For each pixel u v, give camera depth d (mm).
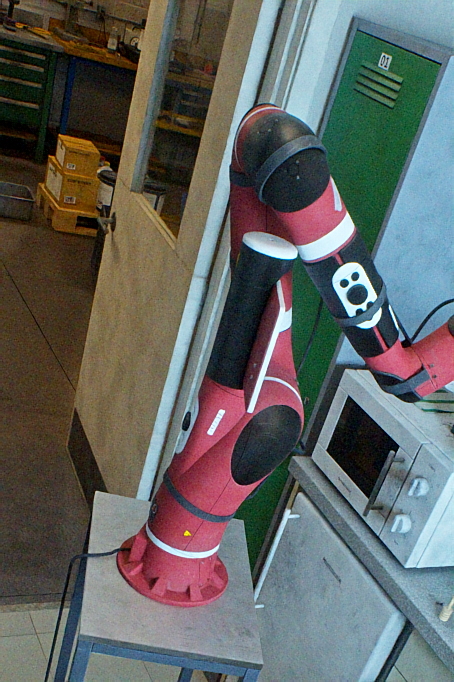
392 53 1824
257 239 1212
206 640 1449
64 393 4032
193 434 1380
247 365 1301
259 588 2260
